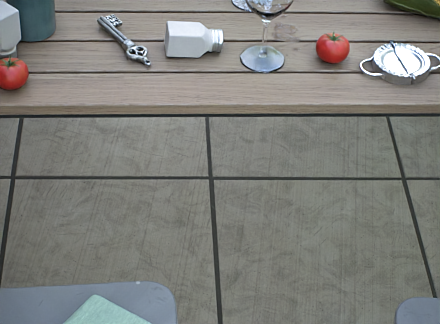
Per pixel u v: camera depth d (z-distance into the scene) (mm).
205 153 2633
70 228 2408
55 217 2432
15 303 1655
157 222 2440
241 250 2388
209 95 1632
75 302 1664
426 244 2436
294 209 2499
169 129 2694
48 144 2622
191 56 1697
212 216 2467
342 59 1693
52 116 1671
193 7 1816
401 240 2442
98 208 2463
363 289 2320
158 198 2500
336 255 2393
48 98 1604
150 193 2512
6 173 2534
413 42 1783
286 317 2246
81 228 2410
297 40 1762
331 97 1647
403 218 2498
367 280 2341
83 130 2670
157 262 2345
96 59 1686
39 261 2326
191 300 2267
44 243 2368
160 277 2312
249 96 1636
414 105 1650
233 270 2340
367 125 2753
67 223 2420
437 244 2438
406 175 2613
